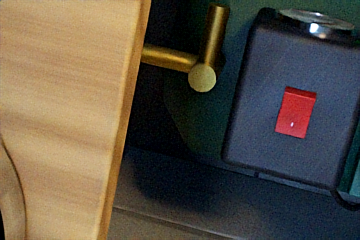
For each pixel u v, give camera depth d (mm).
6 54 239
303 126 563
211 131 712
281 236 910
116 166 256
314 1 656
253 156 582
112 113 238
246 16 659
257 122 573
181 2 708
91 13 230
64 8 231
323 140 568
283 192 1047
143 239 832
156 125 1091
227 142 584
